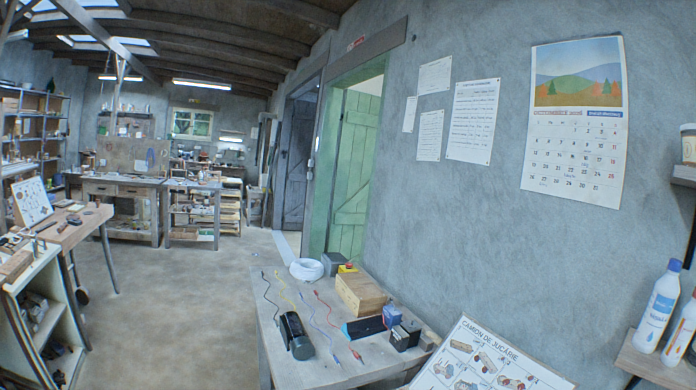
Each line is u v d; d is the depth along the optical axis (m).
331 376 0.649
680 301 0.243
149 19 2.069
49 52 2.396
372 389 1.305
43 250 0.688
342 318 0.957
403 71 1.283
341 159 2.466
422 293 1.050
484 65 0.837
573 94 0.556
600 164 0.494
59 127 3.485
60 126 3.521
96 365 0.858
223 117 6.347
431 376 0.690
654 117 0.356
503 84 0.769
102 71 4.442
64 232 0.941
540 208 0.645
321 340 0.807
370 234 1.469
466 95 0.913
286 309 0.954
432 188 1.057
